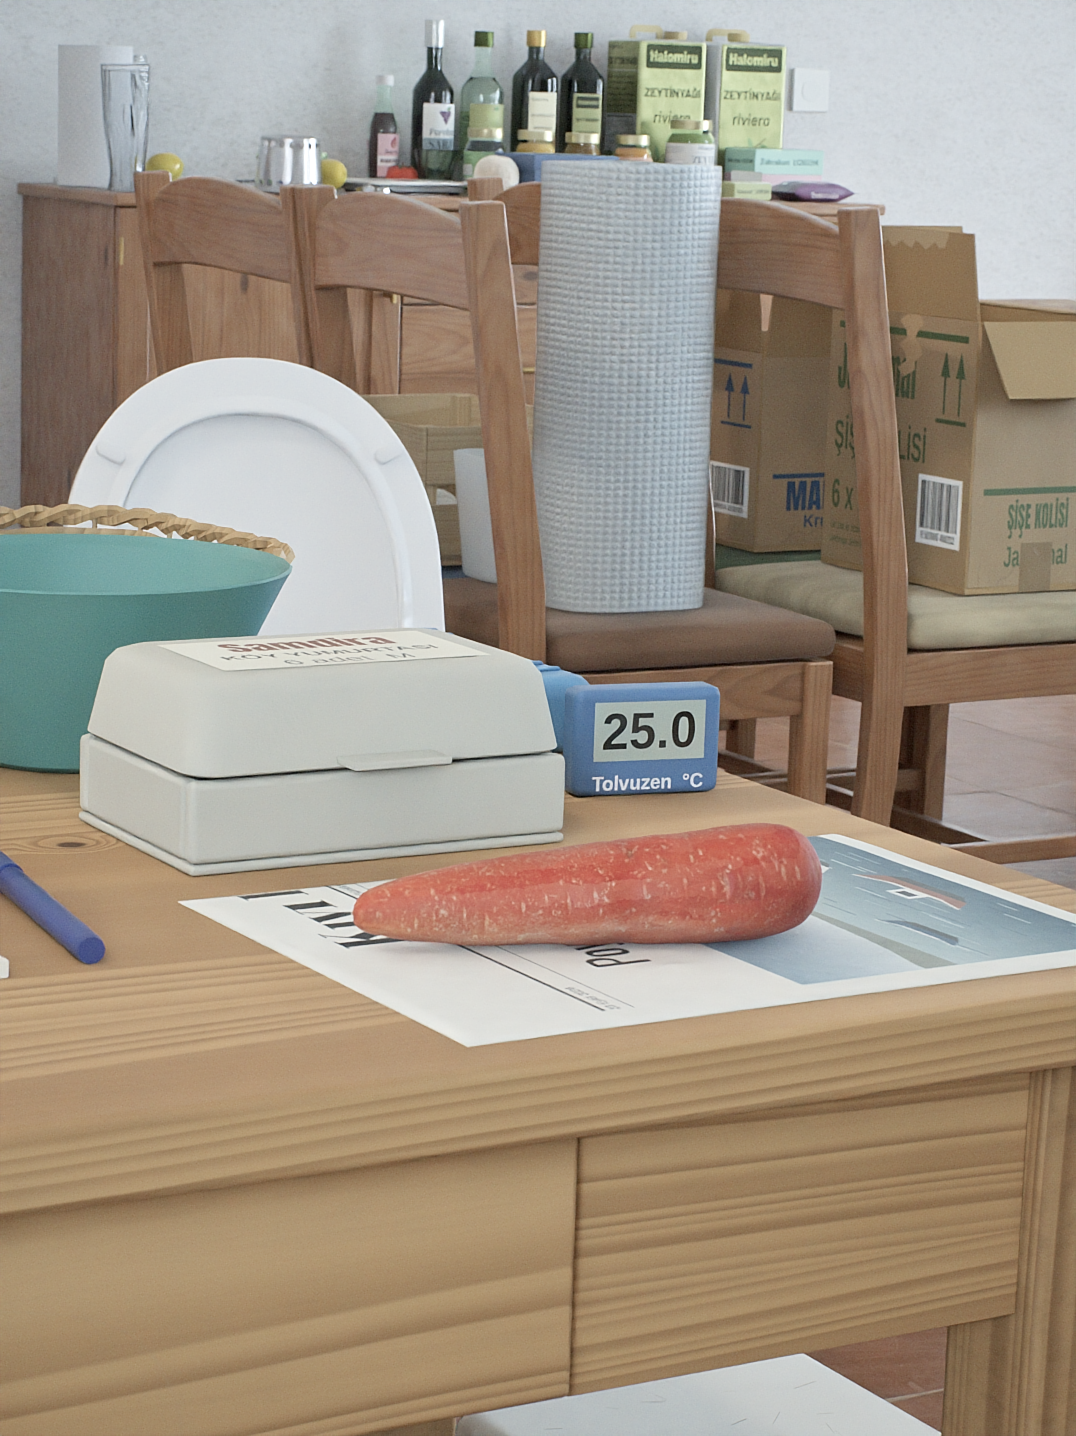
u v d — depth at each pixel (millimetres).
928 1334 2958
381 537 3117
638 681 3832
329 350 4024
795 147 6700
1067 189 7051
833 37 6700
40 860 1246
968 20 6854
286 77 6131
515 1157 1051
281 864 1245
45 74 5903
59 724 1383
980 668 4071
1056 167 7028
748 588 4297
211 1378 1011
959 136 6892
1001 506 4126
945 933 1181
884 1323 1147
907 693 4023
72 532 1867
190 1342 1005
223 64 6066
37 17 5878
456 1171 1041
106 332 5627
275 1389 1022
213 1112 960
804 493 4466
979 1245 1162
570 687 1390
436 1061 1008
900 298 4190
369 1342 1036
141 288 5597
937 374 4139
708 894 1136
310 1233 1019
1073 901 1237
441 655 1294
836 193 6277
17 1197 933
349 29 6177
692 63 6373
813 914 1202
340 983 1091
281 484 3097
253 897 1199
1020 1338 1175
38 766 1397
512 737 1286
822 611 4159
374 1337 1037
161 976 1092
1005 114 6940
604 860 1135
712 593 4095
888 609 3984
